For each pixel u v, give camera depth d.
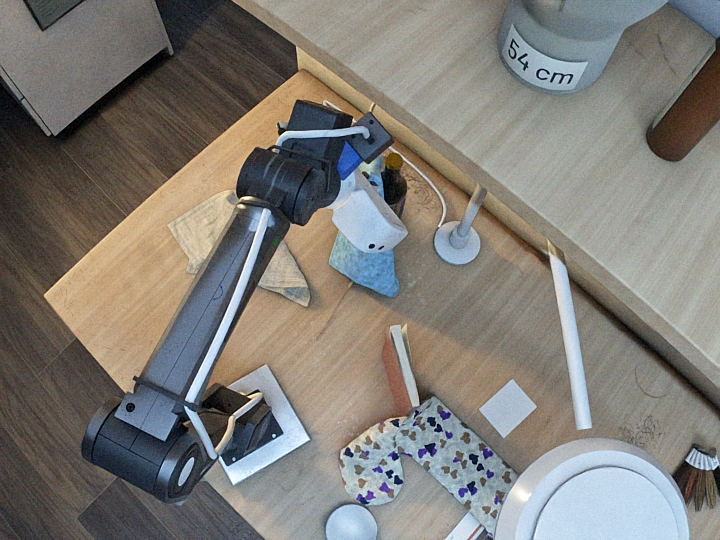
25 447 1.668
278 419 0.853
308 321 0.919
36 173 2.011
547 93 0.419
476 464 0.840
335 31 0.435
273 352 0.900
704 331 0.358
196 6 2.308
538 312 0.935
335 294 0.936
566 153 0.402
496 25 0.443
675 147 0.384
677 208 0.390
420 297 0.938
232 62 2.201
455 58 0.429
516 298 0.942
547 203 0.387
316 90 1.076
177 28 2.263
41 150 2.046
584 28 0.337
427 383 0.890
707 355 0.352
